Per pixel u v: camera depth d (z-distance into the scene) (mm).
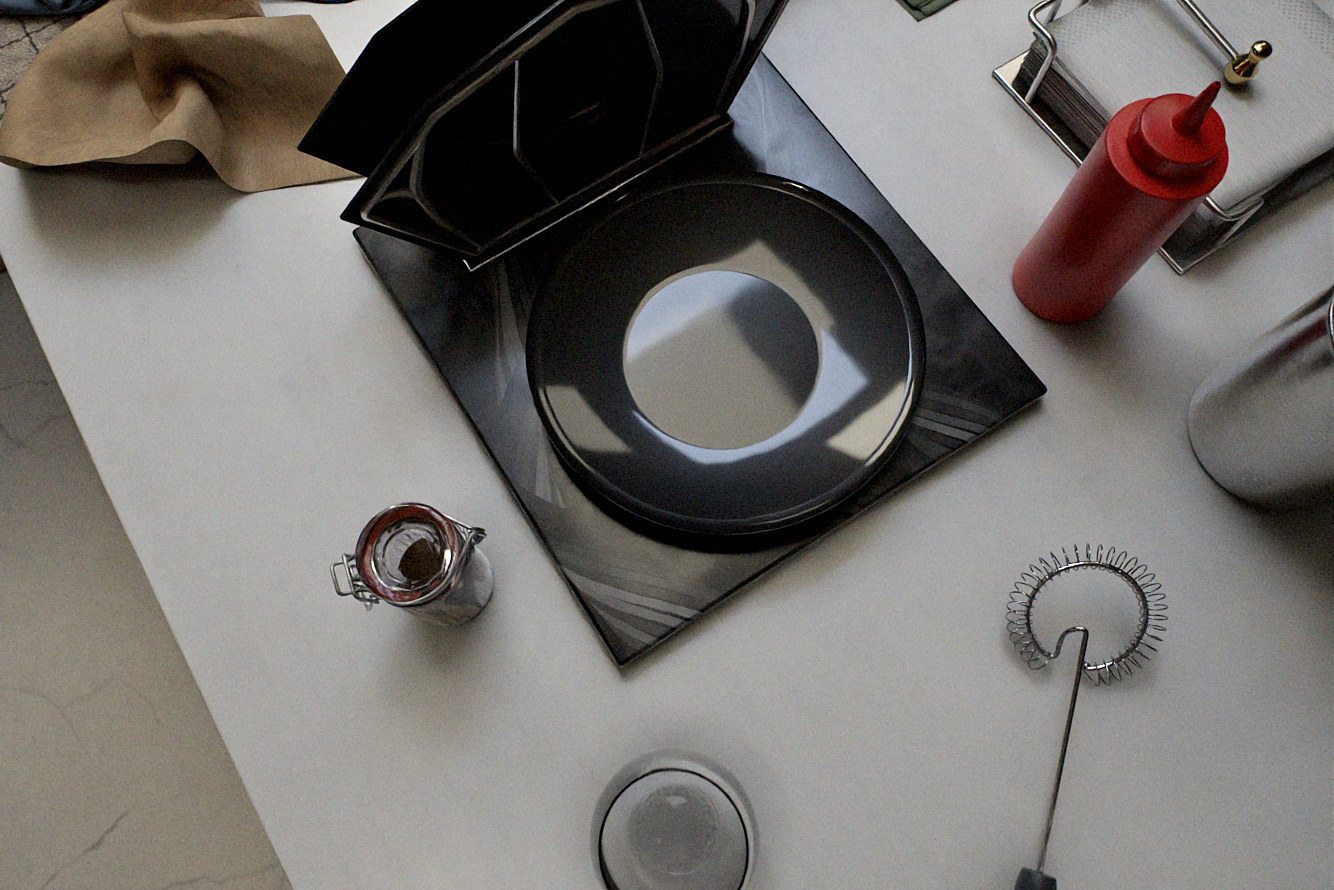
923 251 577
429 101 451
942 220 600
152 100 626
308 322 595
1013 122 621
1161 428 552
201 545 552
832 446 524
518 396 558
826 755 502
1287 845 480
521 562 541
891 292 544
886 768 499
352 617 535
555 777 504
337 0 672
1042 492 543
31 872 1343
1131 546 531
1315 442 458
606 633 512
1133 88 581
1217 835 482
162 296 605
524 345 568
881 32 648
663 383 552
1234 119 572
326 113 488
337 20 669
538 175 545
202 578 546
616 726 511
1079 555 531
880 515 542
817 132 607
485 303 578
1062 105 607
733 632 524
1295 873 476
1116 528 534
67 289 610
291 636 533
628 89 527
